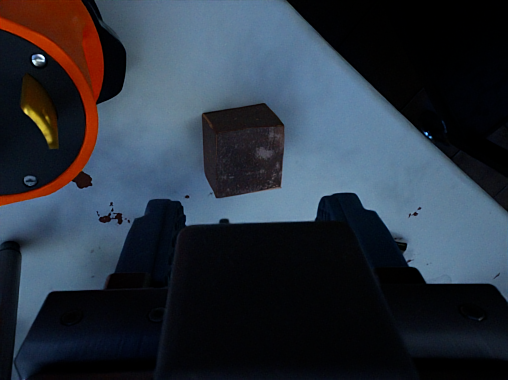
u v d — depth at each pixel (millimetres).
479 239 318
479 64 1055
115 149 204
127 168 211
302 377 54
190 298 66
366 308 62
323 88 218
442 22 969
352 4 1099
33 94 104
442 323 88
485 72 1072
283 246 75
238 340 58
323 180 250
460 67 1045
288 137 228
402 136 248
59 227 219
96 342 88
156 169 216
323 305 63
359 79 222
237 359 56
